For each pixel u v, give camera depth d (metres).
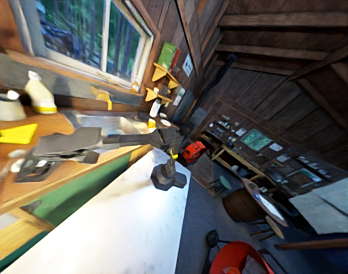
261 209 1.212
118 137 0.227
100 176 0.514
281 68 2.054
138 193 0.414
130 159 0.722
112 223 0.294
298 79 1.985
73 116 0.516
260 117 2.526
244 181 1.510
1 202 0.200
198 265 0.826
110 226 0.287
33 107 0.398
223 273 0.779
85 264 0.214
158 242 0.316
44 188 0.251
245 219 1.342
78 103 0.580
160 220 0.374
